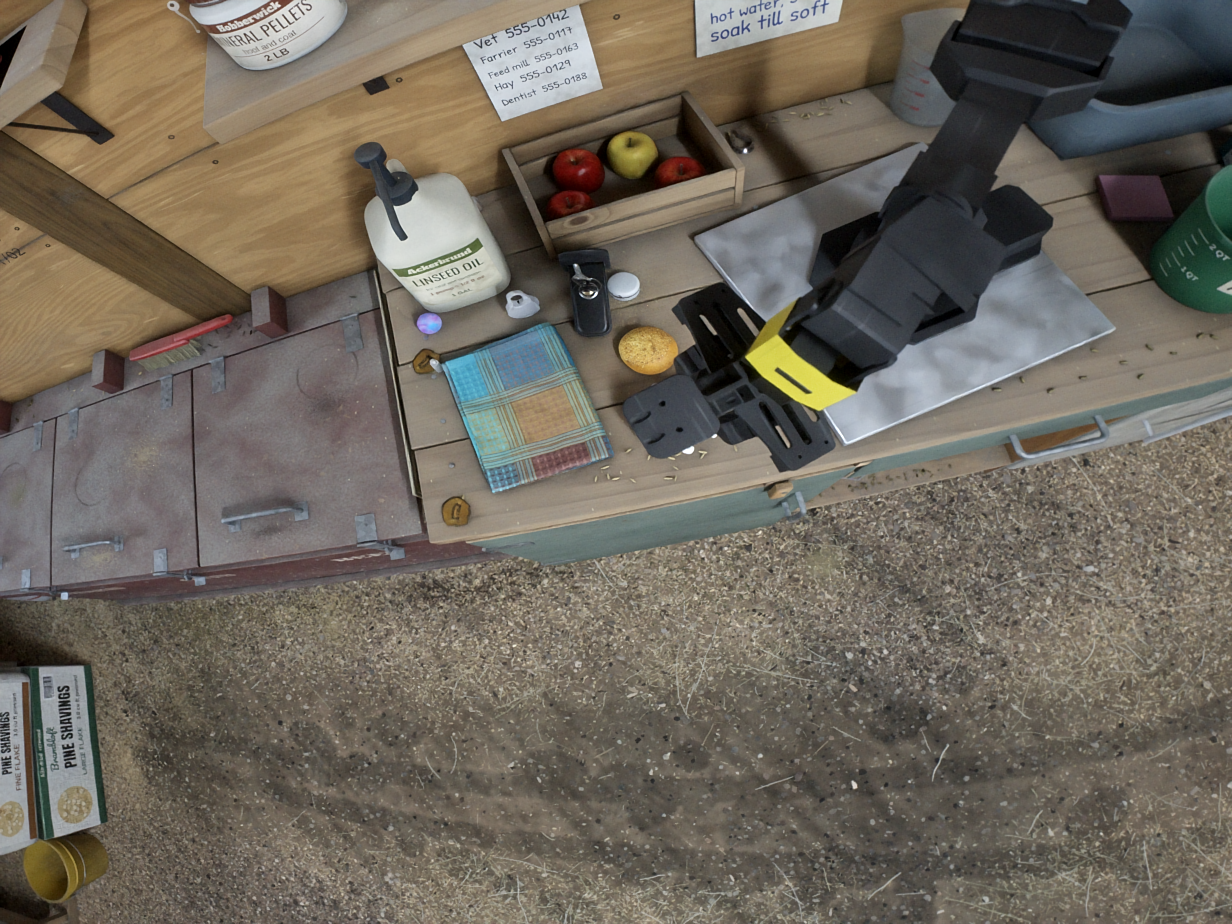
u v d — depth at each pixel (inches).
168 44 25.23
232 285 46.97
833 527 51.41
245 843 68.04
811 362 11.92
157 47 25.31
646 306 31.44
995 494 44.88
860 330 10.16
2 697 71.51
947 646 43.49
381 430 41.90
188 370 52.12
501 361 33.85
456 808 59.13
